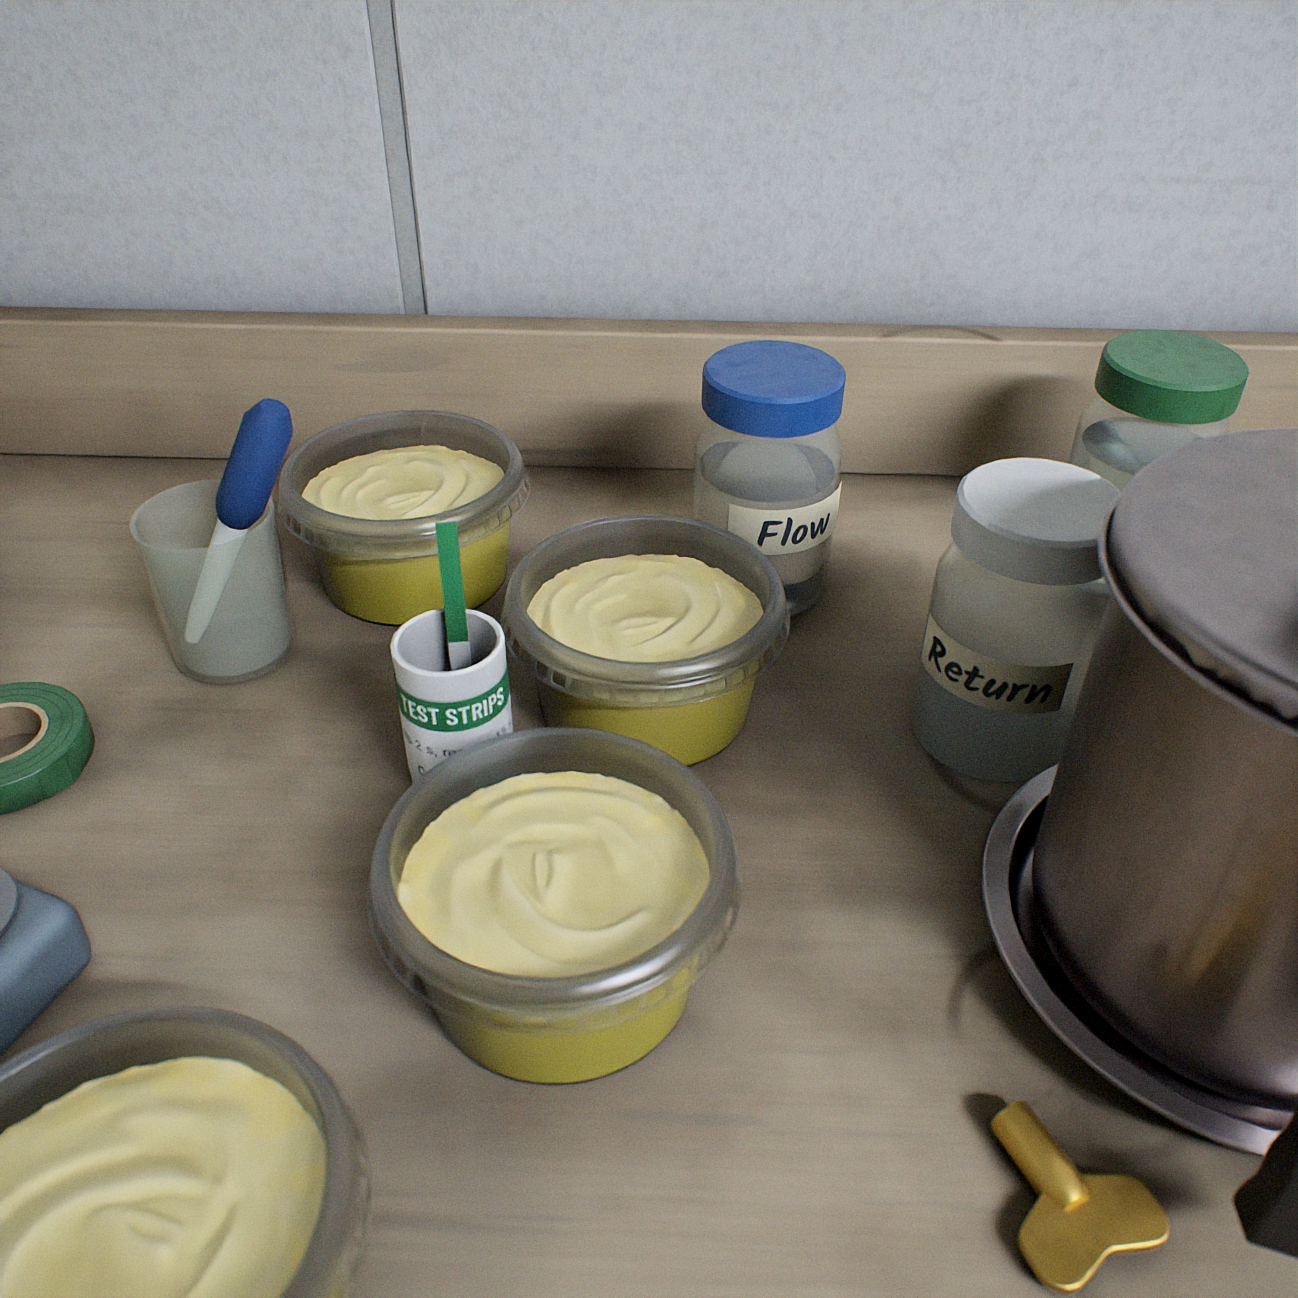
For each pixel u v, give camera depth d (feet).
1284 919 0.874
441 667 1.297
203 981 1.130
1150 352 1.513
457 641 1.257
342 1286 0.912
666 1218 0.955
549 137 1.666
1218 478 0.983
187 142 1.687
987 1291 0.913
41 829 1.282
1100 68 1.590
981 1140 1.010
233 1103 0.893
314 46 1.605
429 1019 1.099
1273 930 0.884
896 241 1.740
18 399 1.860
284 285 1.811
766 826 1.293
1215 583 0.863
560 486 1.860
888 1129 1.017
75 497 1.823
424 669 1.285
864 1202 0.967
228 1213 0.828
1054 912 1.093
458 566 1.212
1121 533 0.921
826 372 1.452
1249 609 0.838
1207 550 0.898
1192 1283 0.918
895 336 1.759
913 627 1.578
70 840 1.269
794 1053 1.074
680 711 1.287
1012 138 1.648
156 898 1.208
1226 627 0.820
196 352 1.802
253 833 1.279
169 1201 0.833
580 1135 1.010
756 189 1.701
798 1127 1.018
